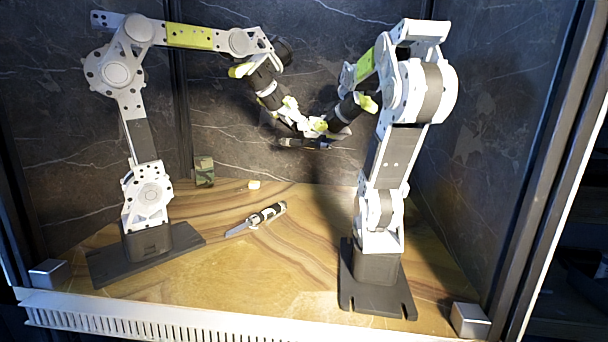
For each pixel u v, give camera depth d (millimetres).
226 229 669
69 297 452
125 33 427
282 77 893
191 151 991
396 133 395
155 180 518
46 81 503
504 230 373
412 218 760
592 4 267
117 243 580
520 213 345
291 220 724
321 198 870
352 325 415
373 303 446
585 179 1074
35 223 463
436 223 682
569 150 308
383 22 814
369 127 911
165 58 860
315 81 886
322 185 981
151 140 492
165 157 894
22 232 444
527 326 1256
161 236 545
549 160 311
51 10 504
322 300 461
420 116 345
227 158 1000
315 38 847
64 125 543
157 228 534
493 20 494
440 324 423
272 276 514
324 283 500
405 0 791
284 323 418
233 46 537
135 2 715
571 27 291
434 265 563
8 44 440
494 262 390
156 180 519
